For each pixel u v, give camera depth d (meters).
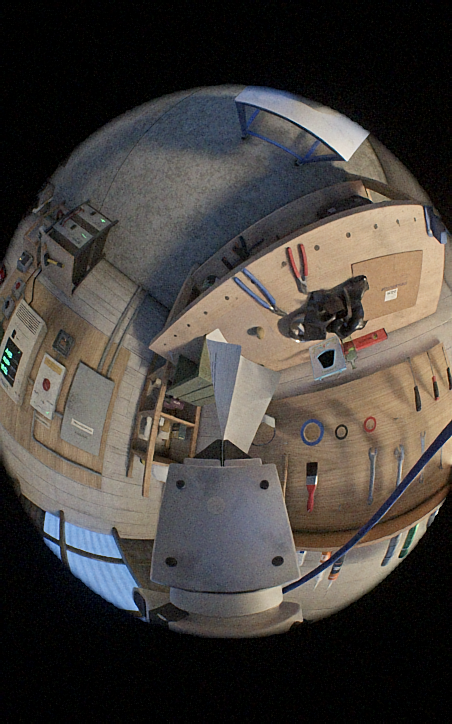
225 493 0.077
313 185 0.605
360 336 0.605
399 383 0.411
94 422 0.822
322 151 0.320
